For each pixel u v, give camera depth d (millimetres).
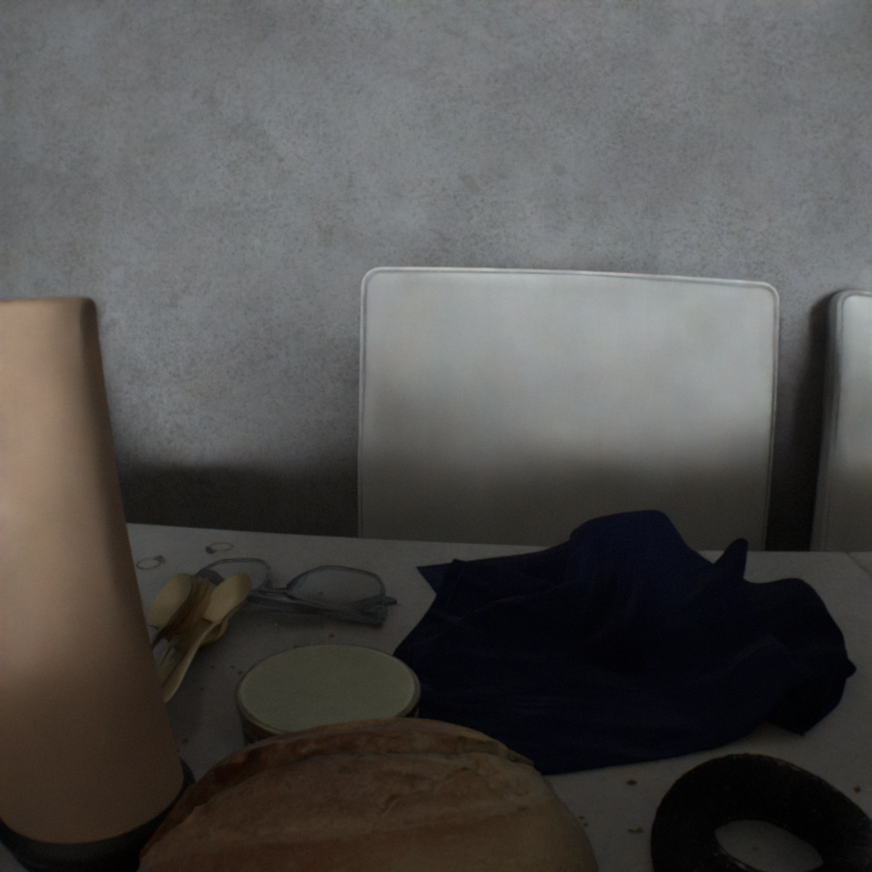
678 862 223
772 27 812
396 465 843
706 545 836
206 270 952
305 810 176
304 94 886
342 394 979
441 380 830
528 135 878
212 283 956
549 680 381
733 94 841
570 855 192
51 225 953
